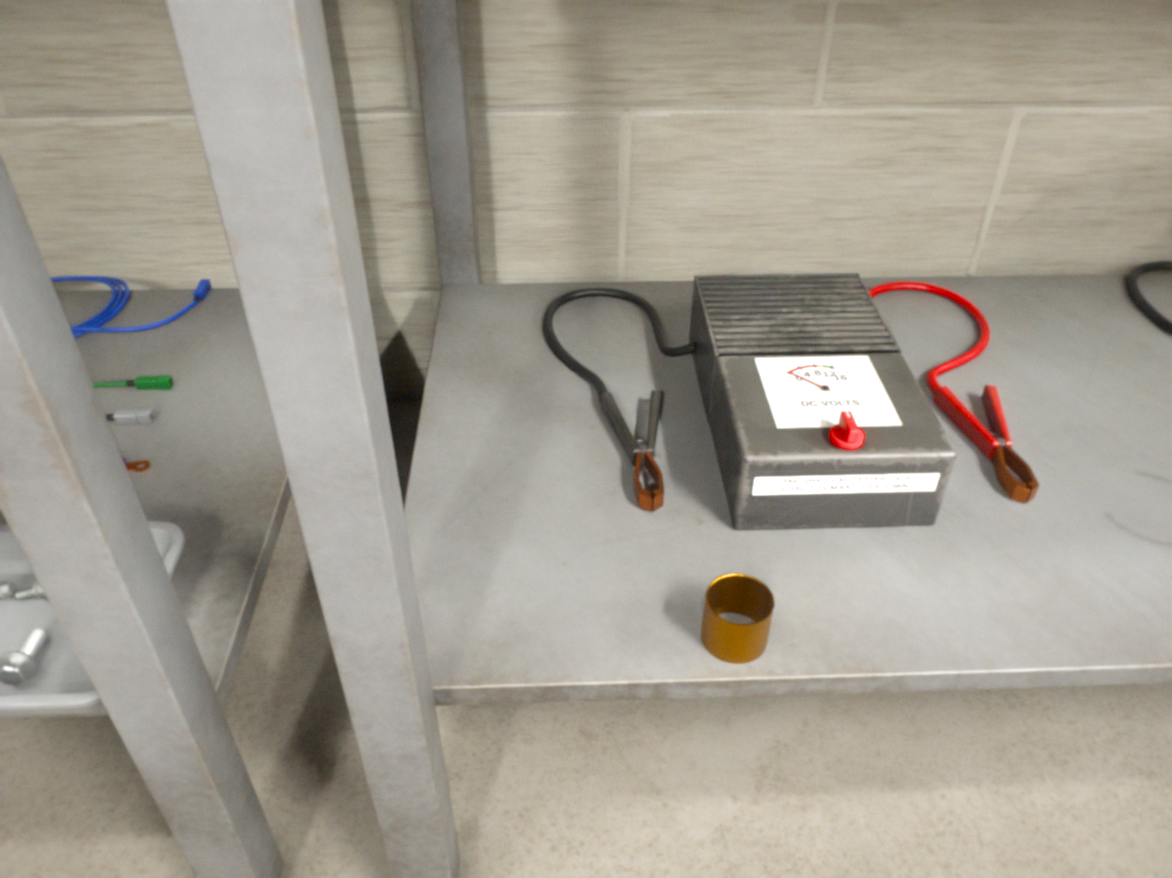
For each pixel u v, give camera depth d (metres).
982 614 0.612
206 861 0.603
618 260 1.039
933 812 0.715
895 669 0.577
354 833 0.701
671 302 0.933
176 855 0.686
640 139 0.954
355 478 0.405
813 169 0.981
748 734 0.770
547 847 0.693
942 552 0.657
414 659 0.494
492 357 0.853
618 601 0.621
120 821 0.707
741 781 0.736
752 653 0.576
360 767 0.745
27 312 0.365
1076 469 0.730
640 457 0.715
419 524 0.679
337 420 0.385
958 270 1.062
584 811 0.715
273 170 0.318
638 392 0.810
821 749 0.759
